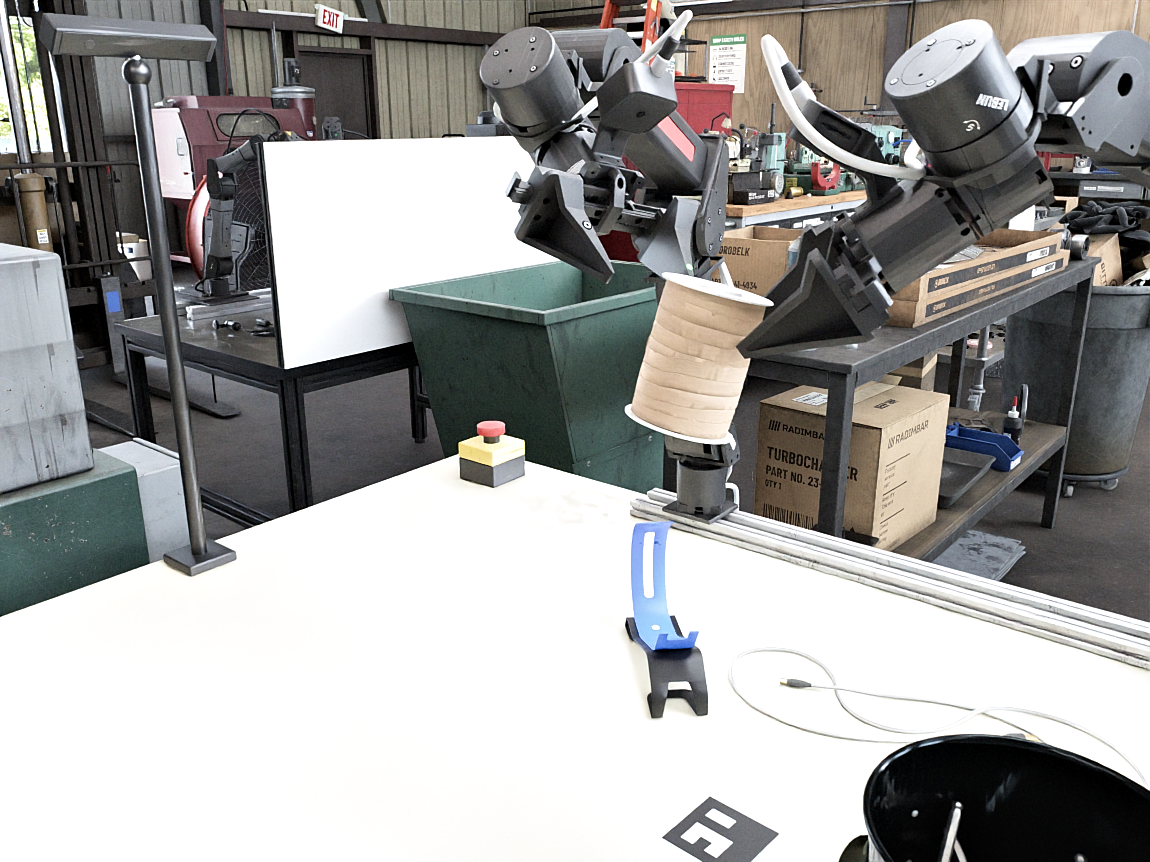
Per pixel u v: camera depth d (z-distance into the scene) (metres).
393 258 2.794
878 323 0.570
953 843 0.581
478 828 0.710
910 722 0.831
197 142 7.944
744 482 3.798
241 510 2.966
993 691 0.875
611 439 2.737
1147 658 0.907
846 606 1.029
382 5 10.698
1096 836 0.566
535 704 0.860
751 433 4.388
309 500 2.755
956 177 0.566
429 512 1.282
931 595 1.031
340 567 1.126
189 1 9.168
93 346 5.347
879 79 9.658
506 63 0.736
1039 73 0.555
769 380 5.272
